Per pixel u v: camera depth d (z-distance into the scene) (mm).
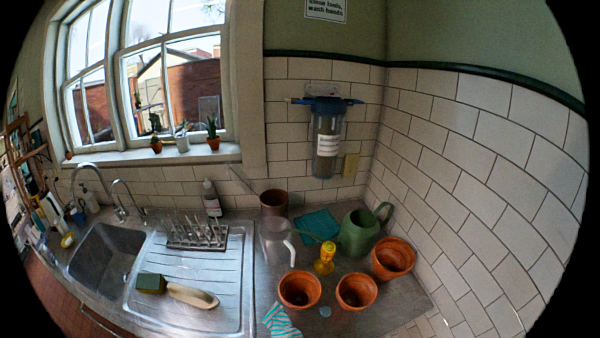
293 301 381
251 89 530
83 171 507
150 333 189
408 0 348
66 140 484
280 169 684
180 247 509
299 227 660
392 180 593
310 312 352
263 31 468
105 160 532
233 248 552
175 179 630
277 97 567
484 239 207
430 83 376
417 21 352
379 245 460
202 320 294
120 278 429
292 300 384
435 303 287
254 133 593
